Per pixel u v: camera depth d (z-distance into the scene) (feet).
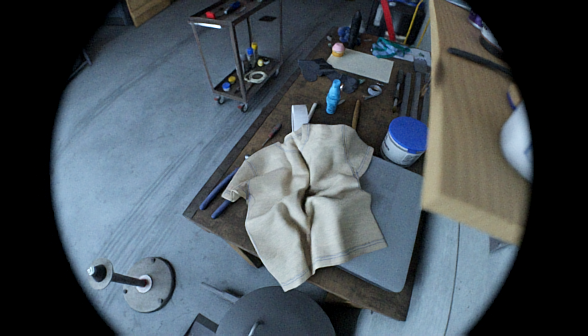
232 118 6.367
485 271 0.865
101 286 2.517
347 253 1.392
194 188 5.038
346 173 1.833
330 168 1.857
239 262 4.141
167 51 8.767
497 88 0.616
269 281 3.959
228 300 3.601
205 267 4.066
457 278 1.059
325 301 3.660
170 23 10.631
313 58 3.191
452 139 0.473
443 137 0.476
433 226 1.585
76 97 7.184
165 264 3.968
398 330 1.394
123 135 5.977
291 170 1.943
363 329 2.019
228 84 6.340
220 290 3.674
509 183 0.407
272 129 2.350
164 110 6.570
